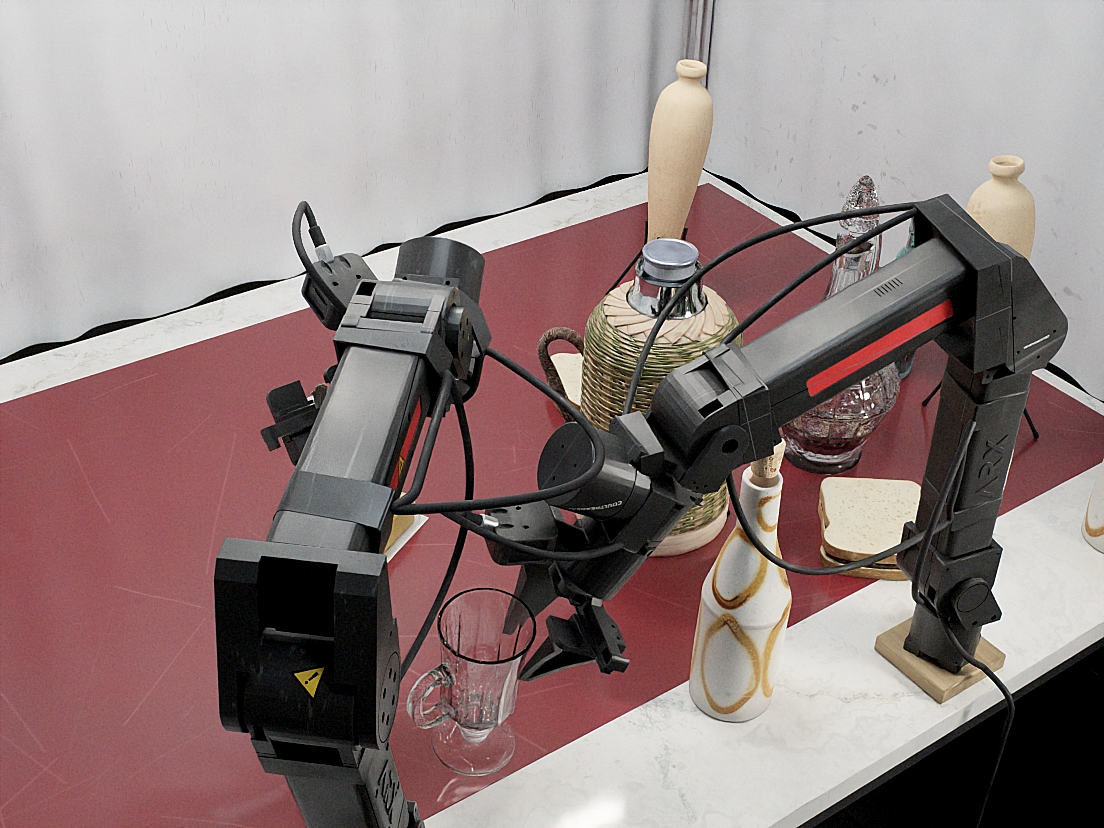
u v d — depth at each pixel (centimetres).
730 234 195.3
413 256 95.3
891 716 123.0
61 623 130.2
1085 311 163.1
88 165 160.8
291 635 73.7
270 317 175.1
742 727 121.6
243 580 69.3
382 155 183.5
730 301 180.4
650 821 113.2
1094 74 151.3
